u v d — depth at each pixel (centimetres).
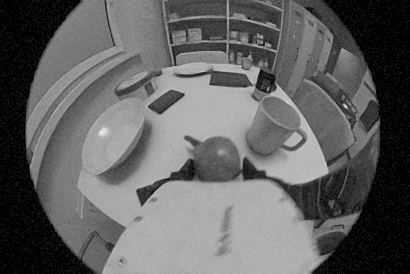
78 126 20.9
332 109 19.9
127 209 11.8
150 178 16.2
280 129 11.2
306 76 94.9
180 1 51.2
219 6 67.3
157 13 53.7
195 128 23.0
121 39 40.2
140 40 51.7
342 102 22.9
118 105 23.4
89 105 26.6
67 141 14.4
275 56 96.1
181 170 10.8
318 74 34.8
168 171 17.1
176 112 26.9
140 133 17.1
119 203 12.2
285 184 6.7
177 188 6.5
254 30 93.0
